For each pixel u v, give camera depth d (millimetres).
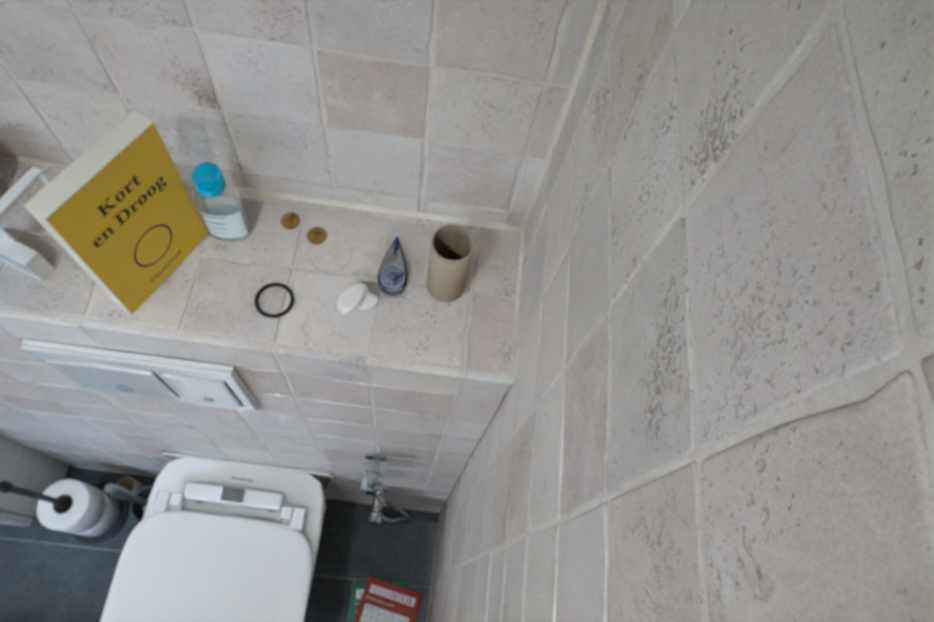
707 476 218
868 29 161
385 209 782
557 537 416
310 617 1615
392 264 737
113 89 635
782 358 182
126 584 1201
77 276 709
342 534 1703
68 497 1516
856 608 139
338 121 647
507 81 573
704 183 256
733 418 206
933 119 135
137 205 610
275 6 524
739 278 214
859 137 161
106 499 1593
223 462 1353
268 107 638
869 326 147
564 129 598
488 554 722
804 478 163
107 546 1632
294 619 1208
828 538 151
